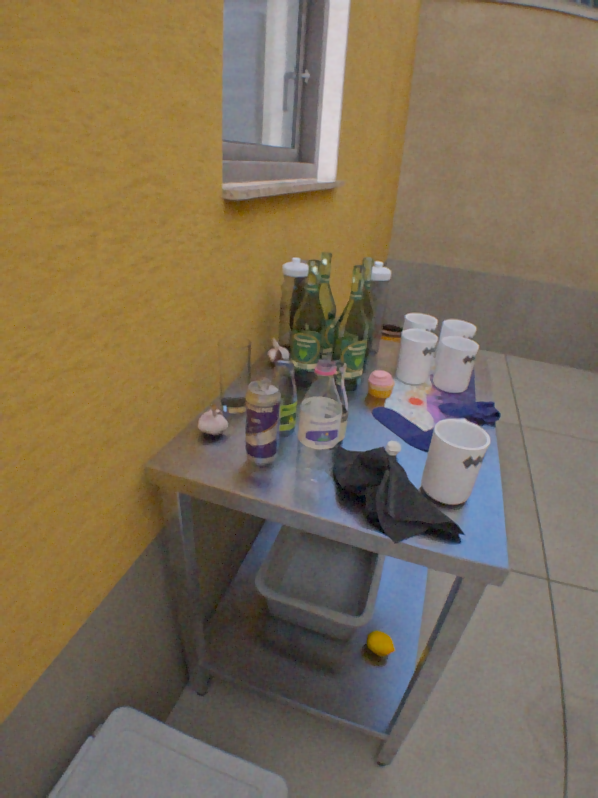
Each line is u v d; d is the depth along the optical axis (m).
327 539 1.453
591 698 1.166
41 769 0.624
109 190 0.552
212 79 0.702
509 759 1.030
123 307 0.635
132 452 0.736
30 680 0.584
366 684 1.039
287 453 0.791
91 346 0.590
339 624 1.097
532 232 3.082
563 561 1.655
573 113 2.638
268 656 1.094
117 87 0.513
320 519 0.656
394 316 3.724
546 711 1.142
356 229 2.107
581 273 3.084
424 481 0.706
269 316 1.224
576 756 1.015
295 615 1.147
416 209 3.293
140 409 0.732
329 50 1.372
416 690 0.806
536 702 1.168
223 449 0.791
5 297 0.444
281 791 0.648
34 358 0.501
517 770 1.001
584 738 1.059
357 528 0.641
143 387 0.727
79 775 0.636
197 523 1.055
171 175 0.668
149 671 0.960
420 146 3.078
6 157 0.401
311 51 1.350
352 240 2.072
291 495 0.694
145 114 0.576
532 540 1.754
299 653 1.106
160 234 0.679
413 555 0.626
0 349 0.453
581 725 1.095
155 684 1.004
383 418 0.911
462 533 0.631
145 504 0.810
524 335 3.426
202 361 0.905
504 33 2.552
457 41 2.675
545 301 3.255
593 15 2.250
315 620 1.126
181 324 0.797
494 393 2.916
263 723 1.114
